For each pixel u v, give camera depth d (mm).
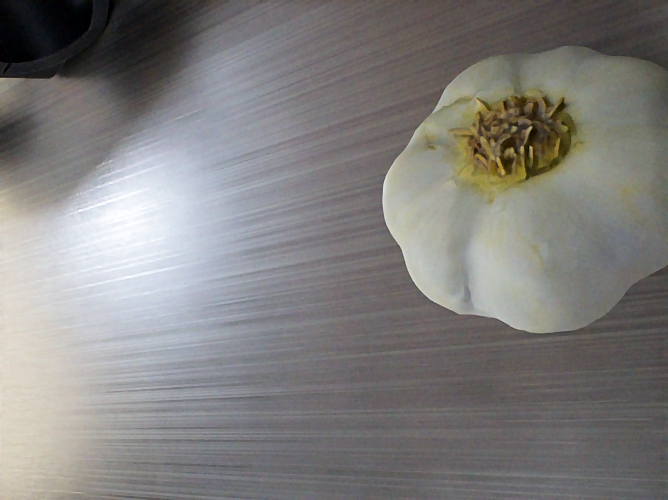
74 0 170
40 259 214
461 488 149
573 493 135
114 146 183
